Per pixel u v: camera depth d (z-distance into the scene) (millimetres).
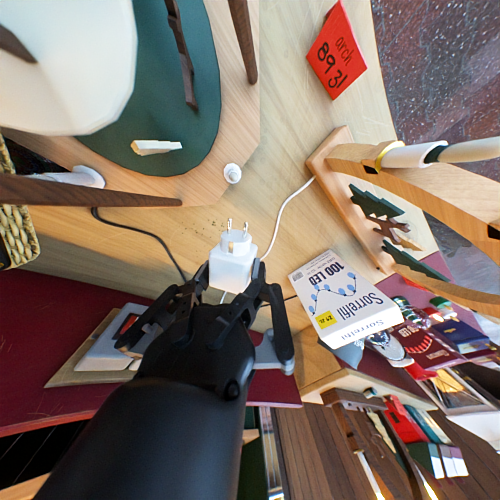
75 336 248
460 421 596
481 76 975
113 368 234
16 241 162
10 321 230
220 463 62
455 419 599
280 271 374
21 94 66
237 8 87
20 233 161
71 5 59
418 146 133
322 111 212
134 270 304
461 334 633
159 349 104
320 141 230
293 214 291
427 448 567
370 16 182
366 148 177
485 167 1286
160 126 156
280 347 91
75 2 58
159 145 132
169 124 156
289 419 2089
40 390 209
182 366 93
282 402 404
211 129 162
